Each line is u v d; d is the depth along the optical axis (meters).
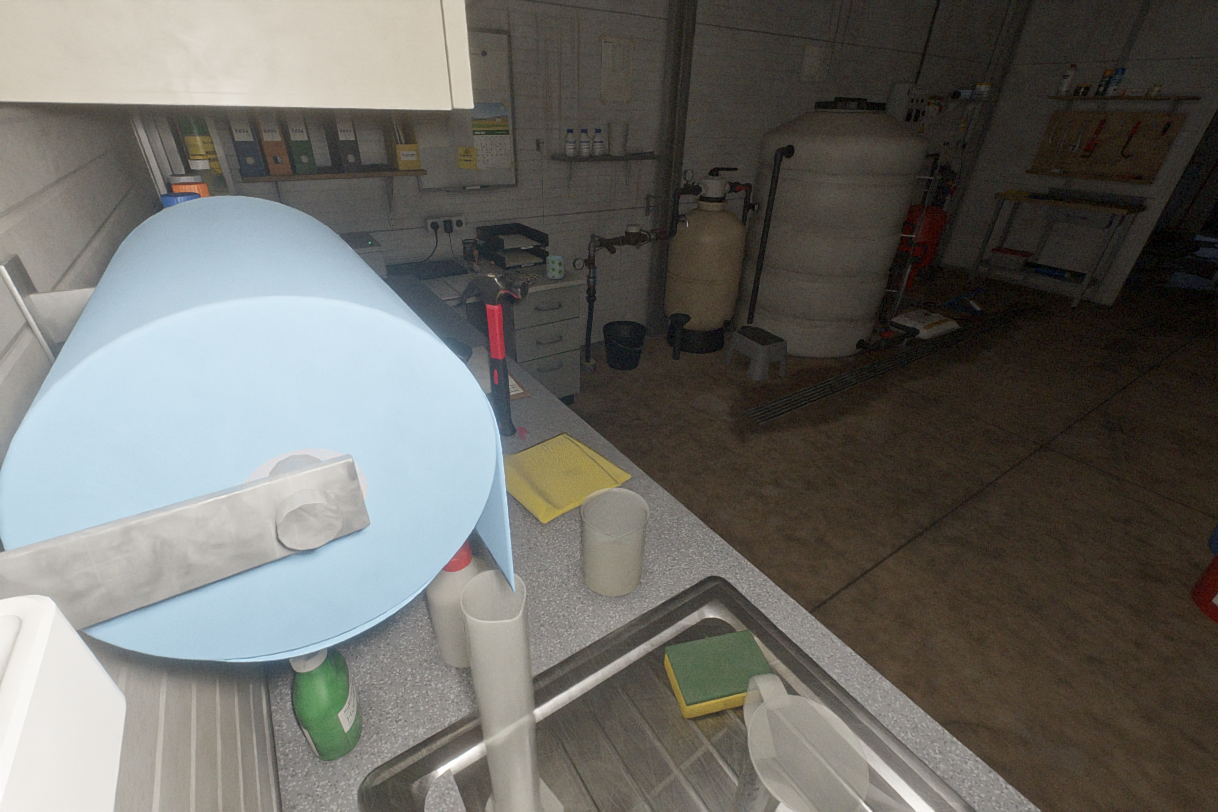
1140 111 4.319
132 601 0.150
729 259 3.283
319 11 0.354
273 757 0.527
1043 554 2.037
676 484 2.360
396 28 0.381
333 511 0.164
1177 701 1.533
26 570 0.132
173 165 1.527
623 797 0.510
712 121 3.395
